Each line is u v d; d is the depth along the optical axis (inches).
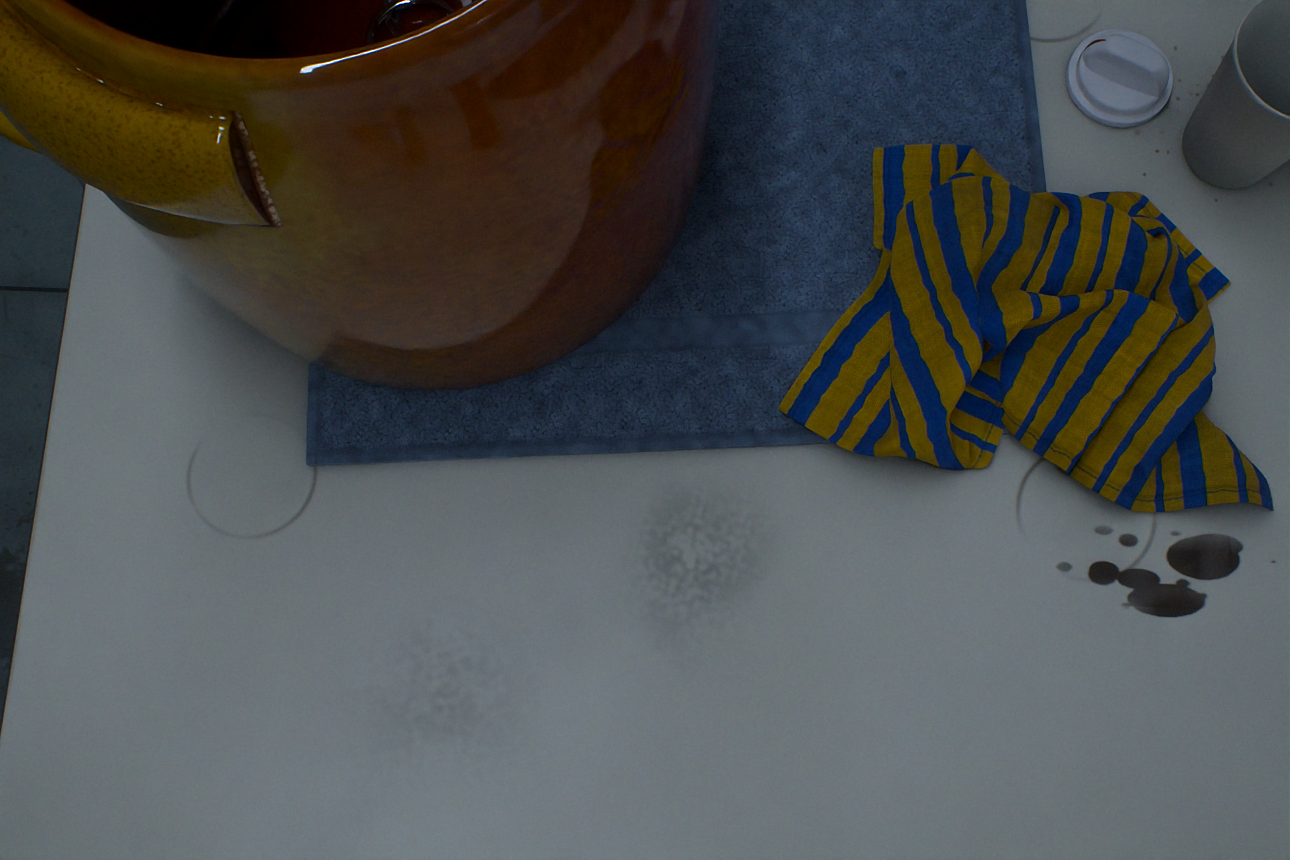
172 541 24.78
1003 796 23.82
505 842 23.57
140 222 19.26
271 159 16.24
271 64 14.92
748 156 26.47
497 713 24.09
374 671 24.25
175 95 15.46
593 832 23.62
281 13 26.39
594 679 24.25
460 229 18.01
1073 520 24.99
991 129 26.66
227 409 25.38
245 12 26.11
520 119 16.74
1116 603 24.63
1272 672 24.36
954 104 26.78
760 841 23.61
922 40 27.10
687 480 25.12
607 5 16.56
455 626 24.45
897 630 24.49
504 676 24.25
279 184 16.63
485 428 25.16
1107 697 24.23
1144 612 24.58
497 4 15.16
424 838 23.58
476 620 24.48
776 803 23.76
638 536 24.86
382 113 15.78
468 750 23.94
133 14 23.29
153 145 15.63
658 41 17.92
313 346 22.22
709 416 25.23
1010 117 26.72
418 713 24.08
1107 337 24.92
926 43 27.09
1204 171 26.22
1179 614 24.57
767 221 26.16
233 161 15.80
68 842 23.52
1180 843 23.65
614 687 24.22
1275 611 24.62
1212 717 24.16
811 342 25.58
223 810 23.67
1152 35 27.34
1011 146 26.58
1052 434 24.95
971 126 26.67
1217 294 25.96
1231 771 23.94
